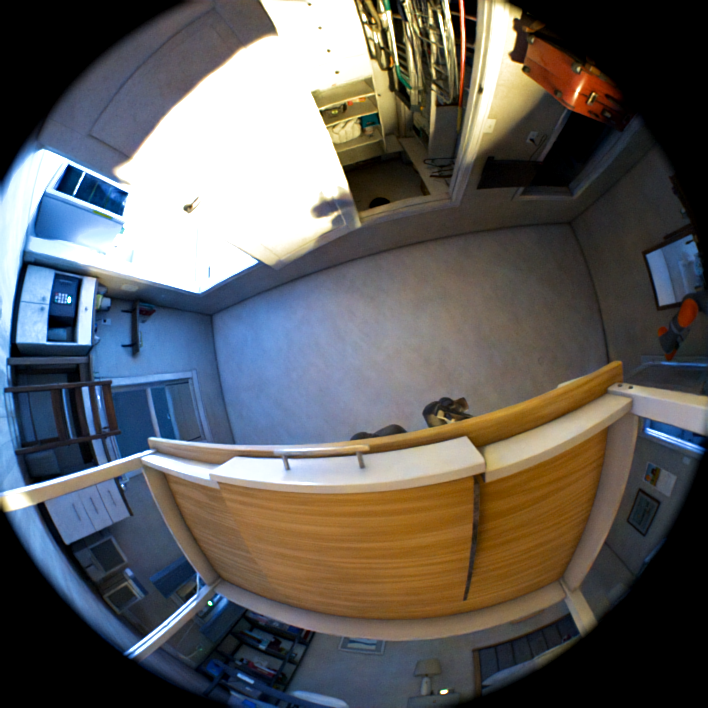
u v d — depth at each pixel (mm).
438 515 210
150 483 430
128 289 1450
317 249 2020
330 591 245
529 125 532
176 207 767
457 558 195
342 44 535
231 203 952
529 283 1866
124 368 1493
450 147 1381
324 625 284
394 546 222
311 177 1004
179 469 374
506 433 266
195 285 2116
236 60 238
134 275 1317
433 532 210
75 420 796
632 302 910
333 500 248
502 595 207
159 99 232
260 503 280
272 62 298
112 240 1044
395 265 2300
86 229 746
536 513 228
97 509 523
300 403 2559
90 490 545
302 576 260
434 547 207
